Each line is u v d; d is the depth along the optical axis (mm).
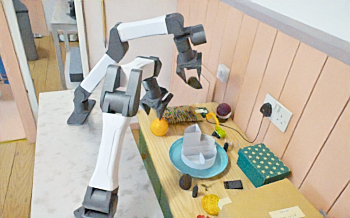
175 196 887
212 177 978
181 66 1023
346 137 744
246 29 1128
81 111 1141
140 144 1338
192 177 966
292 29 837
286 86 942
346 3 655
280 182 839
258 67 1080
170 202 865
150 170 1171
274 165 952
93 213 681
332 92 769
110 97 656
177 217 821
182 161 1021
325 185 832
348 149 742
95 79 1054
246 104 1192
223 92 1381
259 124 1119
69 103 1222
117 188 695
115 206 680
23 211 1591
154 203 818
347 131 739
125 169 922
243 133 1244
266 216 726
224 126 1261
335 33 633
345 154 753
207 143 1043
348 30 614
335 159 786
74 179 860
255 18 1059
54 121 1099
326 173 823
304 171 908
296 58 883
